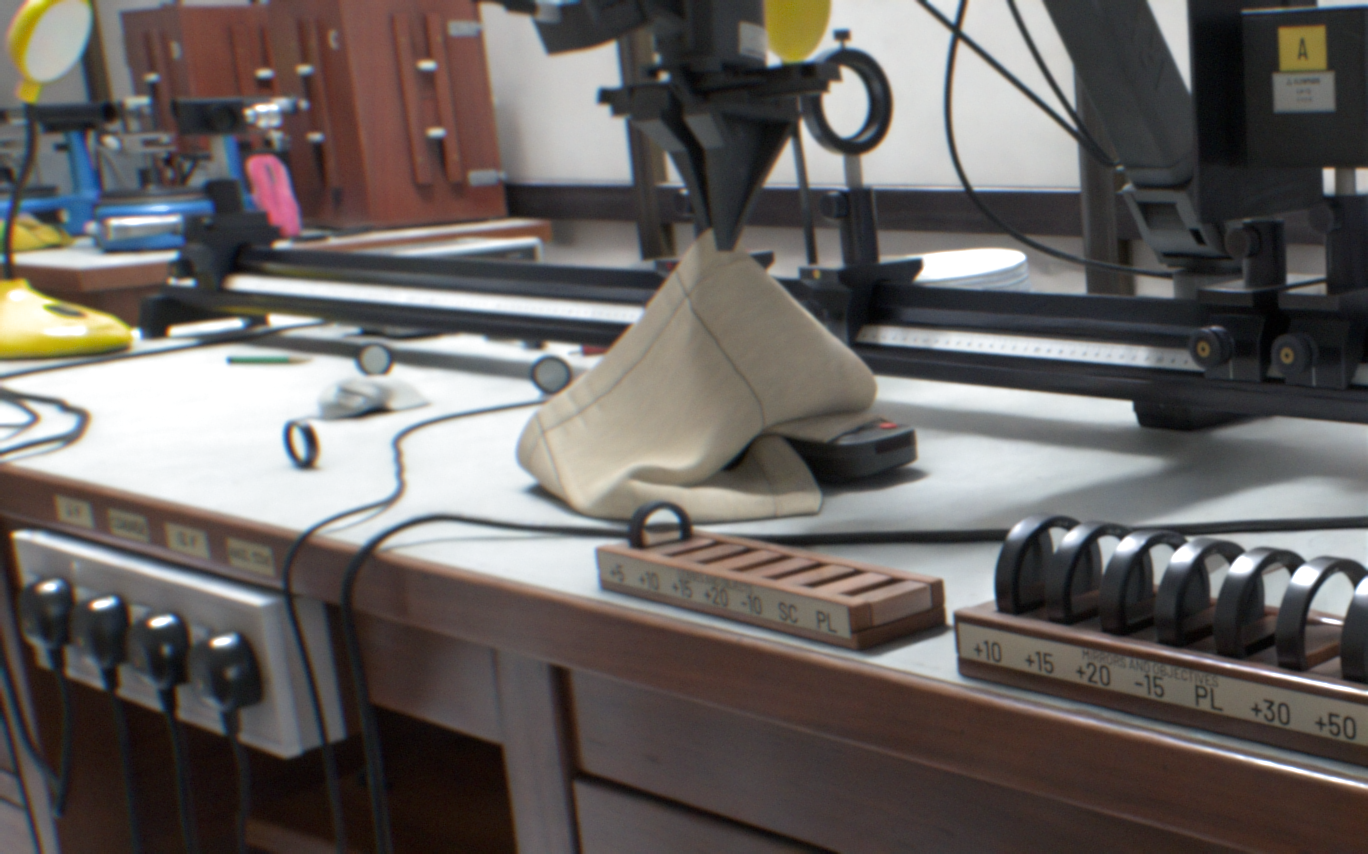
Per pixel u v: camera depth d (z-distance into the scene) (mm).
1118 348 1168
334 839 1419
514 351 1717
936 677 750
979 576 897
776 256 3094
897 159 2877
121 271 2807
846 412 1153
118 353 1807
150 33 3446
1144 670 689
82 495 1197
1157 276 1442
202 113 1816
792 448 1104
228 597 1067
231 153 3095
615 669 874
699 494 1028
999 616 735
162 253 2959
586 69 3292
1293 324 1074
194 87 3418
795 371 1098
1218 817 665
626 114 1108
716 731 891
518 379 1552
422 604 968
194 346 1813
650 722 923
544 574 931
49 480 1224
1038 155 2703
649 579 872
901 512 1033
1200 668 673
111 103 3011
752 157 1083
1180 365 1134
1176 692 682
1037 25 2652
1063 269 2721
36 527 1334
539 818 993
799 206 2996
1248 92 1050
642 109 1070
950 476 1119
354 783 1533
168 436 1352
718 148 1052
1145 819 687
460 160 3287
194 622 1104
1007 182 2750
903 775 815
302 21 3182
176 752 1125
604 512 1036
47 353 1770
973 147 2776
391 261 1681
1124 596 706
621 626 864
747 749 879
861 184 1307
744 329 1081
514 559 963
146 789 1508
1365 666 642
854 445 1091
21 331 1772
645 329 1090
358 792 1513
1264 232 1096
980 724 730
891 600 797
